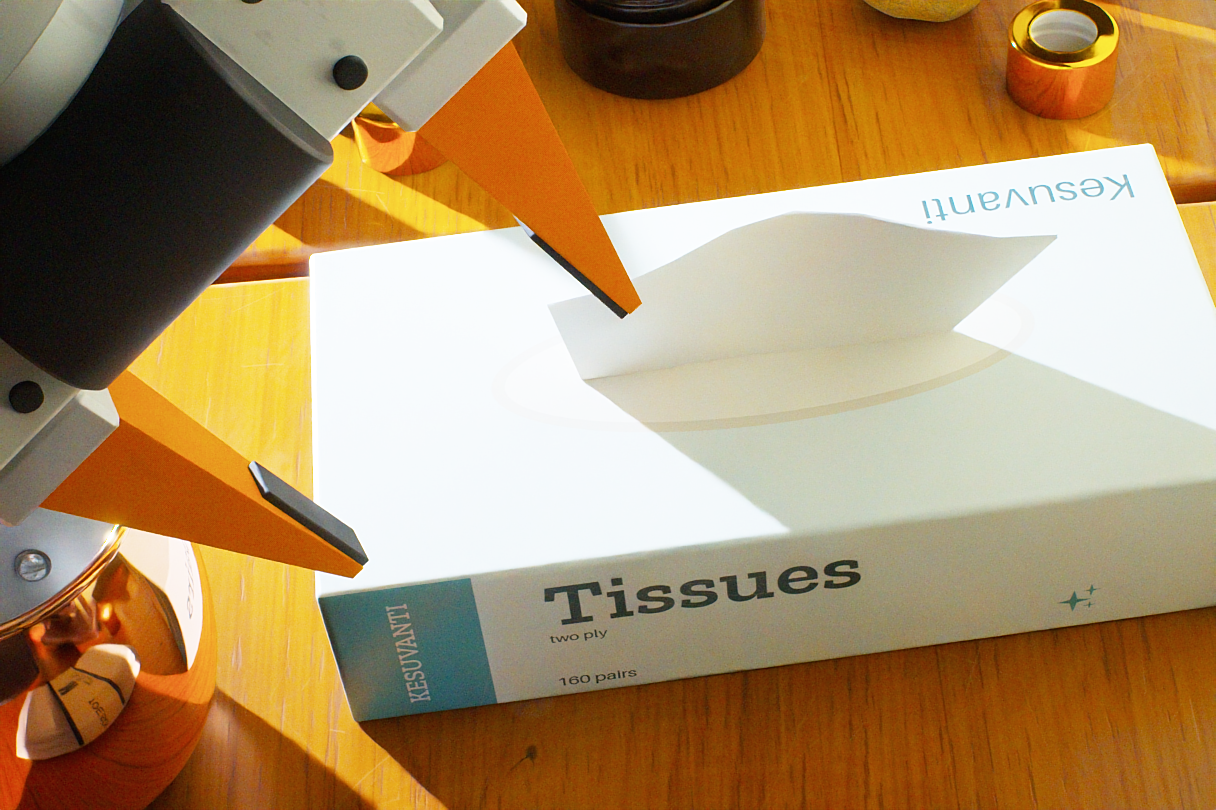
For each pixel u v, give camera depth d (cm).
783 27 73.7
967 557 54.8
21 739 50.2
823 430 55.6
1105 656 56.8
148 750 52.9
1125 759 54.8
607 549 53.8
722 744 56.1
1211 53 71.1
